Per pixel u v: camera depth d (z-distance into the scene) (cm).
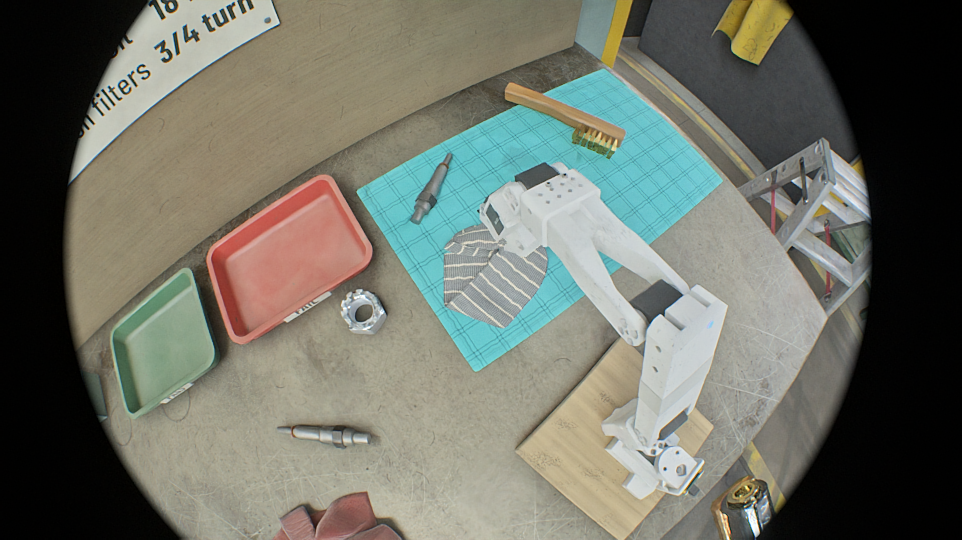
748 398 39.0
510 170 53.7
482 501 36.2
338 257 48.4
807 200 83.9
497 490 36.8
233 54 32.4
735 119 171.6
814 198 80.2
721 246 48.4
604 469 35.8
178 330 44.0
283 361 43.0
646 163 54.3
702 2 143.8
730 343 42.4
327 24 37.2
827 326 128.9
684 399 23.2
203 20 26.5
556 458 36.7
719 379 40.6
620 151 55.2
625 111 58.9
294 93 42.4
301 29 35.6
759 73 139.8
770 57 128.0
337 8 36.1
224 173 44.3
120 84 24.3
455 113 58.6
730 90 163.7
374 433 39.6
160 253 45.2
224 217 50.1
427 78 54.3
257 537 32.9
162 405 39.4
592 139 53.0
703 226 49.8
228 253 47.9
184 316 44.9
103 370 40.6
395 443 39.2
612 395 39.3
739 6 125.4
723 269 46.9
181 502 33.5
